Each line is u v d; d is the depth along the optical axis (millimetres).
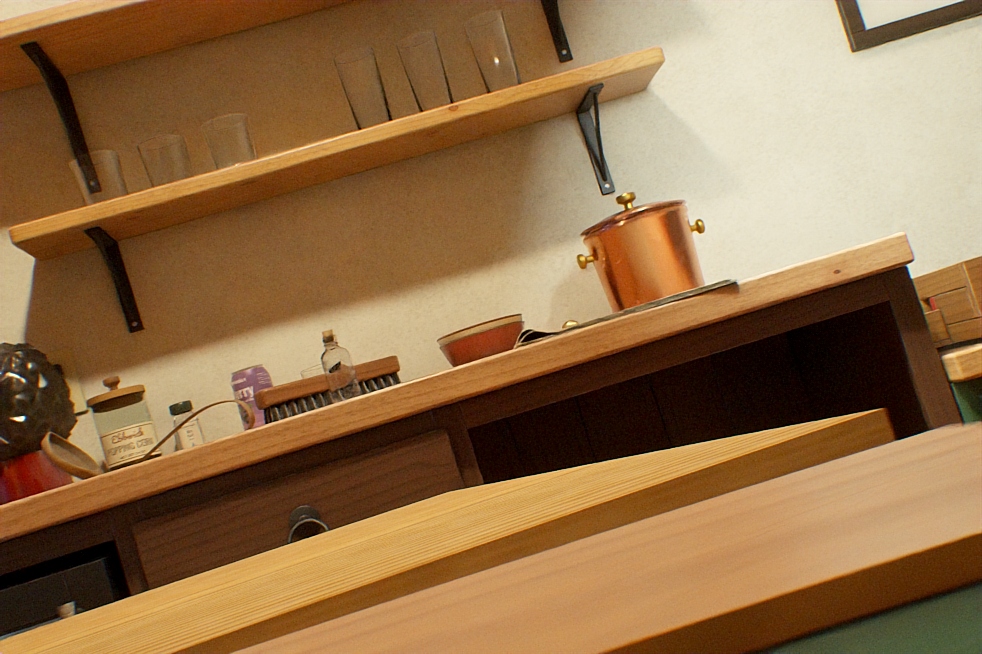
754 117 2519
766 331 1912
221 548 1810
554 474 933
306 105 2456
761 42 2532
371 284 2438
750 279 1882
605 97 2451
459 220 2460
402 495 1834
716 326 1907
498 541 558
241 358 2409
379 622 134
